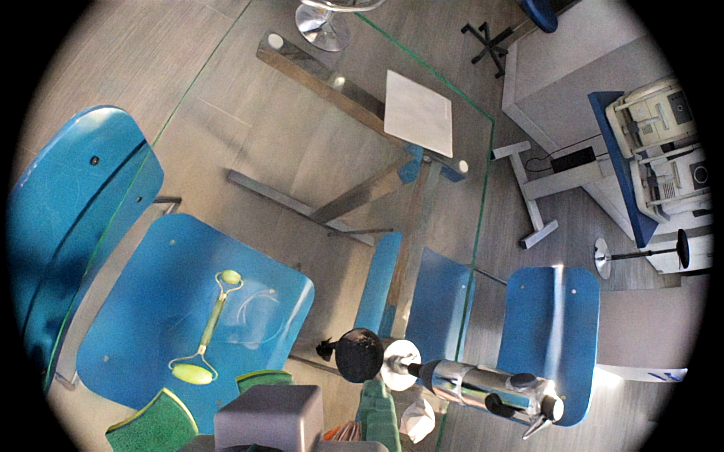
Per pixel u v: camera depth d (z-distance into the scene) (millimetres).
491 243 1815
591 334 719
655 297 1736
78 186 322
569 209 2390
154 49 1067
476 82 2033
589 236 2508
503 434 1625
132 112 1003
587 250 2447
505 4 2534
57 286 355
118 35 1003
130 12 1032
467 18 2148
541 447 1781
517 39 2493
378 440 144
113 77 982
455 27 2042
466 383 332
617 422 2394
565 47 1803
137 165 403
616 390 2426
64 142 273
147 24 1063
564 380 713
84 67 932
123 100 992
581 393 673
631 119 1314
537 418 255
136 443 296
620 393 2468
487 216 1838
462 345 975
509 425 1659
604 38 1542
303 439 95
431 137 638
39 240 295
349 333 354
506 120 2133
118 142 346
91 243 398
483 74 2097
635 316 1804
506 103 2101
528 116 2115
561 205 2329
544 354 776
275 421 95
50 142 259
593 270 2452
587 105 1859
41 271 313
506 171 2018
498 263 1817
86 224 366
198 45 1154
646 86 1307
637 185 1289
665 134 1183
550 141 2240
